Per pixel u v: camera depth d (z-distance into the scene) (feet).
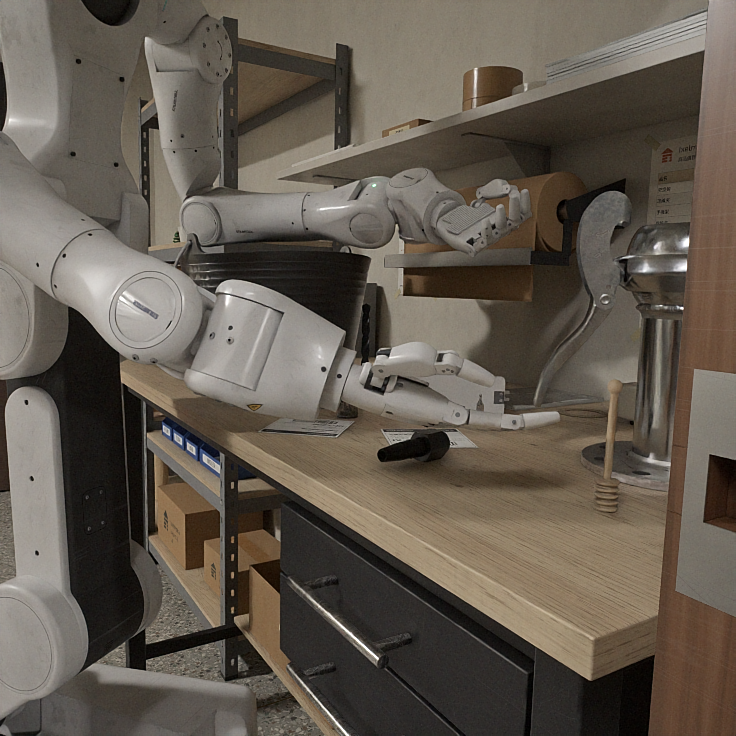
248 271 3.352
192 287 1.773
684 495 0.965
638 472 2.151
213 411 3.125
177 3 3.103
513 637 1.525
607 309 2.221
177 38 3.250
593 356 3.817
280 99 7.009
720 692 0.933
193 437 7.323
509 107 3.197
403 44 5.256
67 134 2.664
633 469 2.162
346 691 2.157
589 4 3.731
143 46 11.486
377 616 1.970
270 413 1.791
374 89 5.640
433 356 1.609
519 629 1.318
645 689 1.672
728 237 0.895
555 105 3.117
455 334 4.867
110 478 3.053
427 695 1.770
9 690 2.875
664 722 1.011
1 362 2.688
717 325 0.913
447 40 4.795
